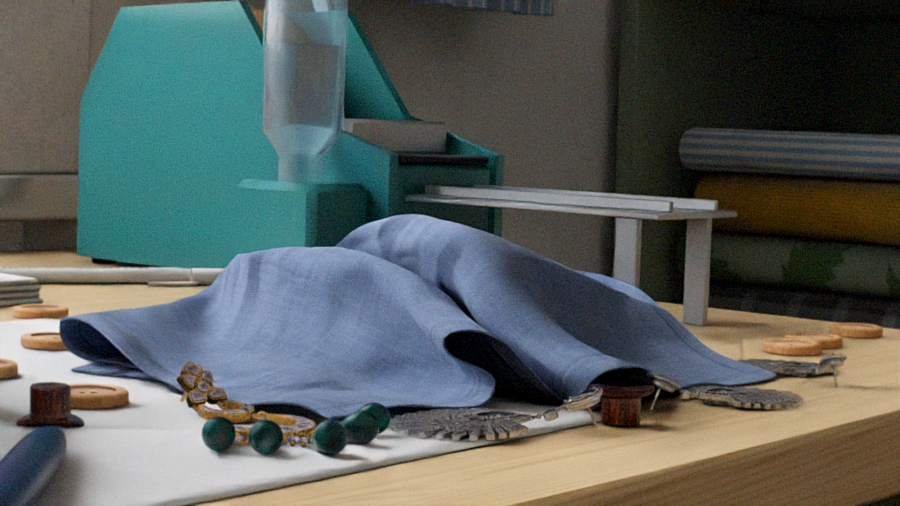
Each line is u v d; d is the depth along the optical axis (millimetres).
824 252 1432
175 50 907
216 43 882
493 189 780
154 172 923
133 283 862
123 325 568
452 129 1384
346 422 445
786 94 1706
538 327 523
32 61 1052
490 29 1411
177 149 908
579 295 576
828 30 1754
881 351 681
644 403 535
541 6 1332
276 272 587
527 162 1461
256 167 862
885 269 1387
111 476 394
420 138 859
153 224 925
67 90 1074
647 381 536
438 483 405
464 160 837
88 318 564
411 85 1343
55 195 1058
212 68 885
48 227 1090
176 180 909
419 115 1353
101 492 376
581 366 508
